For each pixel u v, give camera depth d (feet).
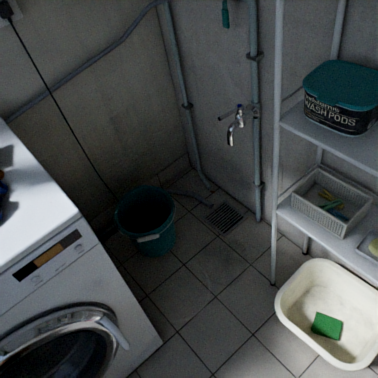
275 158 3.036
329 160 3.617
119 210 5.131
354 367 3.649
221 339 4.451
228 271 5.017
